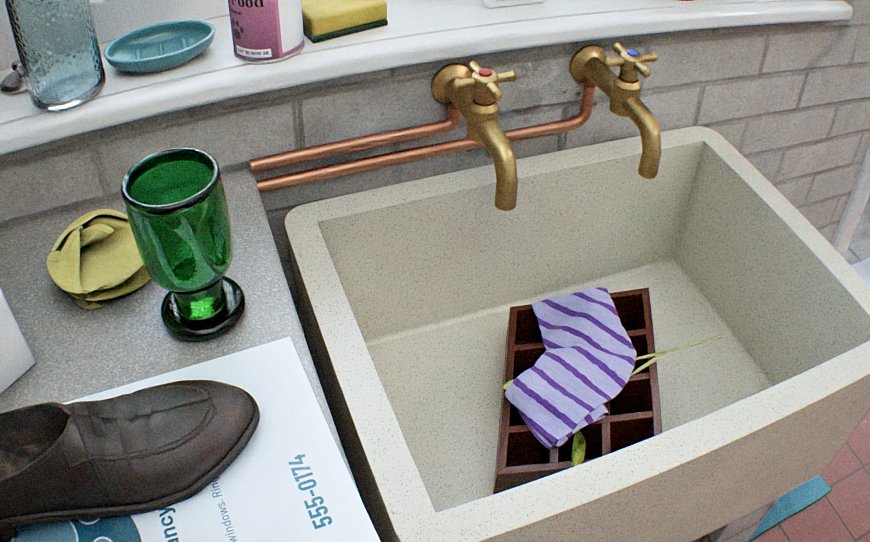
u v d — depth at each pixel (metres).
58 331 0.645
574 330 0.892
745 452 0.669
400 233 0.909
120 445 0.496
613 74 0.857
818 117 1.129
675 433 0.640
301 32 0.760
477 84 0.754
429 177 0.915
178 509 0.516
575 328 0.894
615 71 0.926
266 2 0.704
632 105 0.816
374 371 0.697
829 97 1.107
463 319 1.037
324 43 0.782
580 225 1.008
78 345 0.634
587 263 1.062
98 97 0.714
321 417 0.583
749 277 0.952
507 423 0.834
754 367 0.965
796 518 1.436
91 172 0.766
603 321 0.892
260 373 0.614
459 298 1.016
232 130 0.800
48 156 0.734
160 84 0.727
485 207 0.929
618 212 1.019
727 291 1.006
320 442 0.565
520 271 1.024
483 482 0.849
